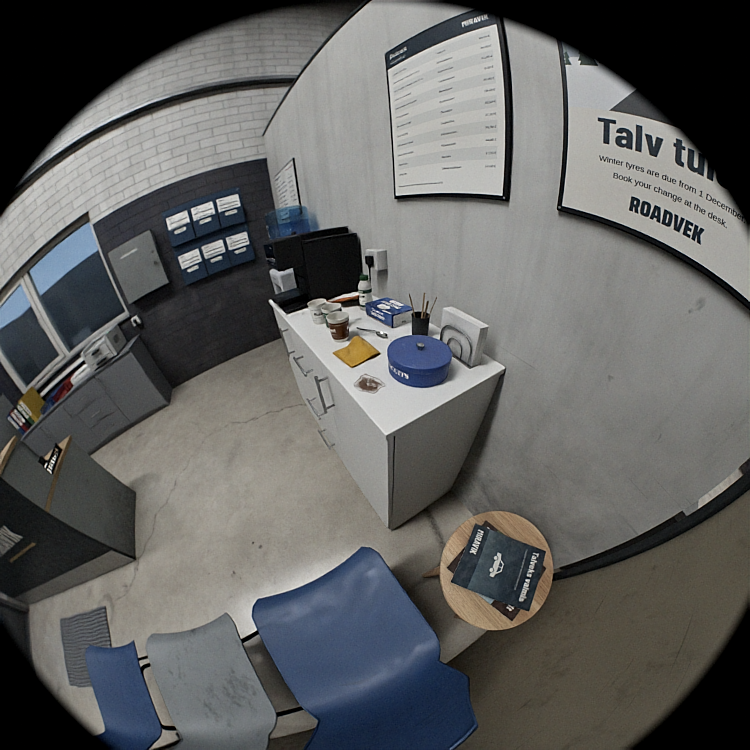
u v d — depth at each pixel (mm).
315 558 1056
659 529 362
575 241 288
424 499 1068
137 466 1463
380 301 867
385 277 921
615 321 298
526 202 320
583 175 177
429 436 636
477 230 471
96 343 1232
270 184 1454
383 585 594
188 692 288
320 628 520
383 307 821
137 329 1583
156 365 1917
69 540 533
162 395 1885
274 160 1151
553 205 277
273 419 1737
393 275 870
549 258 361
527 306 477
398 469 663
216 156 995
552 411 540
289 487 1343
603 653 161
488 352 664
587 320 356
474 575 569
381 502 910
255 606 542
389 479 678
